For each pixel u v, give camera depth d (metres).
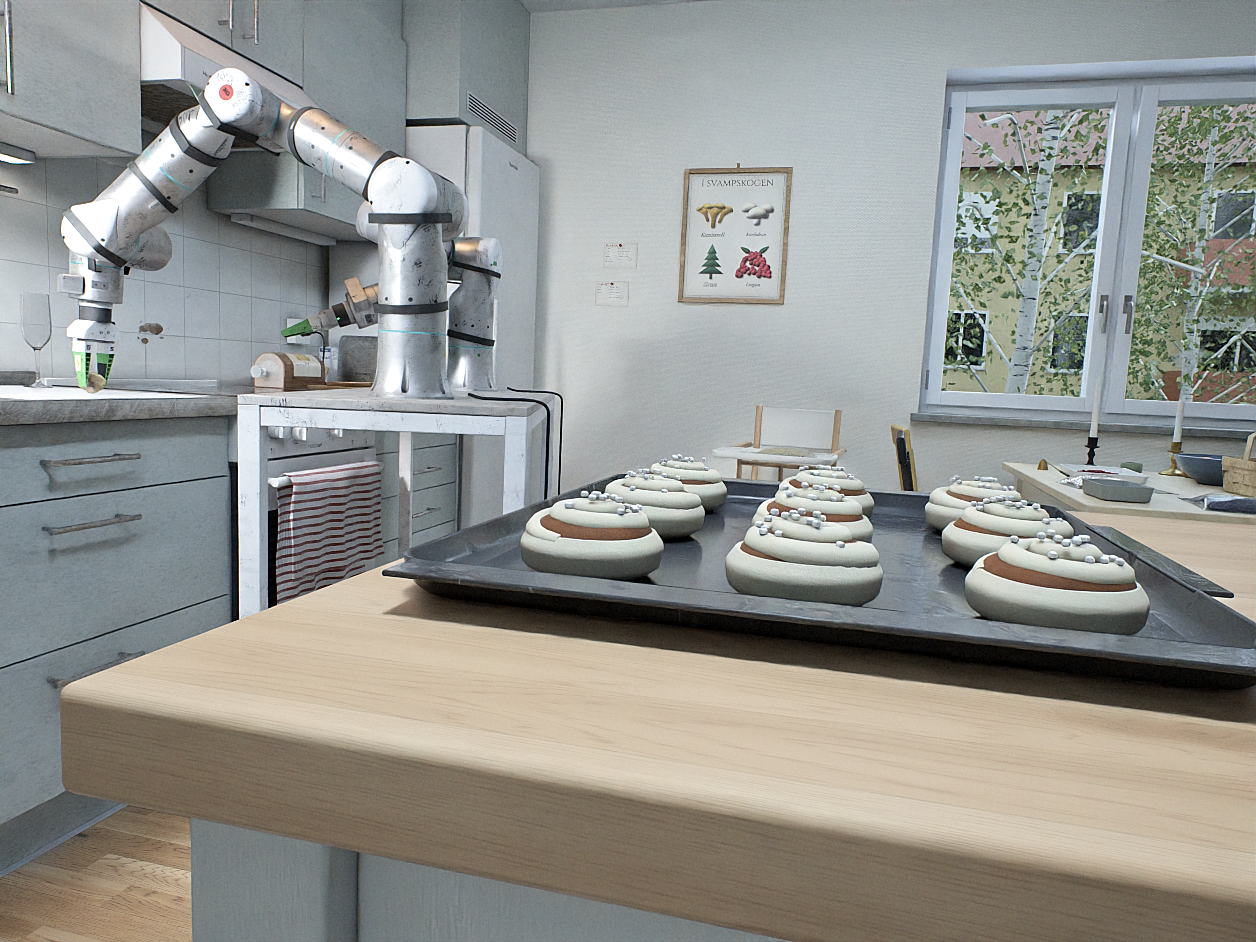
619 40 3.517
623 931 0.282
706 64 3.438
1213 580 0.523
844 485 0.643
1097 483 2.120
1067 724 0.282
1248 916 0.192
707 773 0.235
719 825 0.222
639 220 3.571
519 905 0.291
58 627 1.608
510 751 0.243
